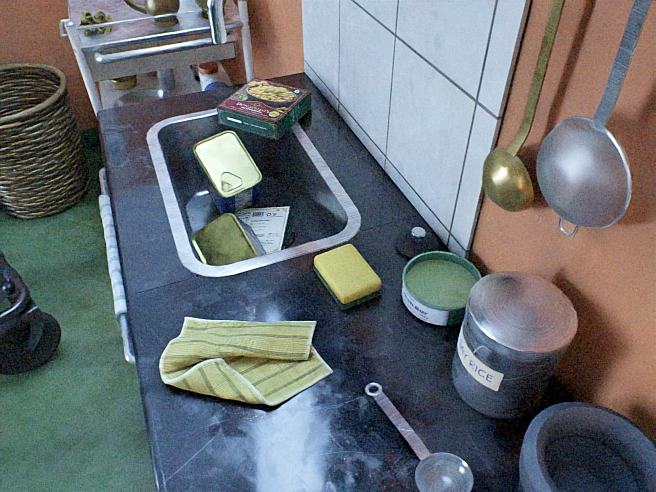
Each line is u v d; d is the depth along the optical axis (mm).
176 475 529
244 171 960
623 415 523
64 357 1551
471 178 652
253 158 1127
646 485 454
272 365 618
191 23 1321
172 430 563
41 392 1468
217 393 581
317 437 555
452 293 668
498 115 572
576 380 576
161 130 1002
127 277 725
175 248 765
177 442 553
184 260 745
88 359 1545
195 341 619
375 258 746
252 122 968
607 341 517
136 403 1440
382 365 619
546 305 516
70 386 1481
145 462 1322
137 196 854
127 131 996
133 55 1214
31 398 1455
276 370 614
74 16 1364
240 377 596
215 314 676
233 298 695
